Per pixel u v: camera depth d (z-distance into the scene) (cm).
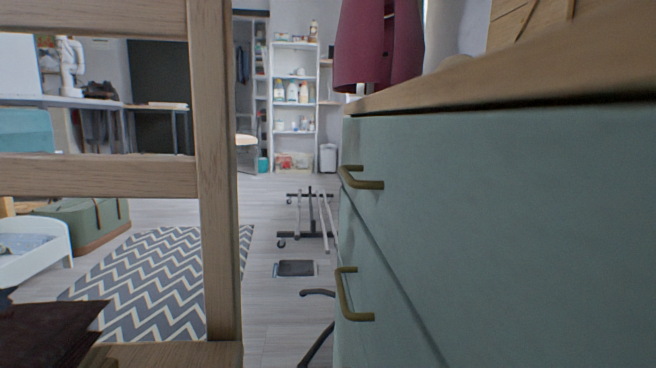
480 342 12.6
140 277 134.0
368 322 33.6
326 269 147.0
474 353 13.0
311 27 369.2
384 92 30.2
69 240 139.2
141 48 390.5
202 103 29.4
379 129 30.0
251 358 91.3
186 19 28.6
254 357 91.7
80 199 167.4
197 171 30.8
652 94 8.9
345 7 79.1
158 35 28.8
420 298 19.0
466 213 13.8
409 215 21.2
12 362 18.4
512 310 10.7
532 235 9.8
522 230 10.3
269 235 187.3
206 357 31.9
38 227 135.4
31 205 181.6
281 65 394.8
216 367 30.7
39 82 191.4
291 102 385.0
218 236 32.3
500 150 11.5
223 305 34.0
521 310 10.3
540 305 9.4
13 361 18.4
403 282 22.2
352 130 46.7
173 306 114.4
